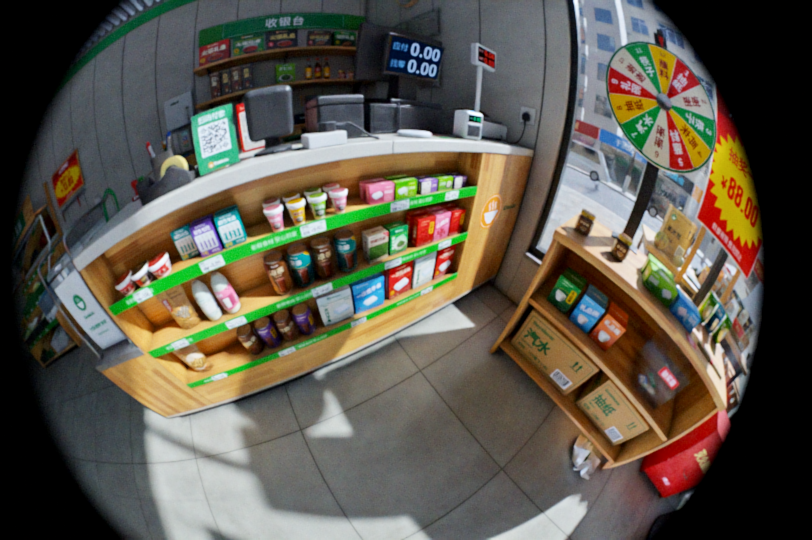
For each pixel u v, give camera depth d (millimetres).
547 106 639
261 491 454
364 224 721
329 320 766
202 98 1042
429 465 606
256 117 337
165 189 277
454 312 1214
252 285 612
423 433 715
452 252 943
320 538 340
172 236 351
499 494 461
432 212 772
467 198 804
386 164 632
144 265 313
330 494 502
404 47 475
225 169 347
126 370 312
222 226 401
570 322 616
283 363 720
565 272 639
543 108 662
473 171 727
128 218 218
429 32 884
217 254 397
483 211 846
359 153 454
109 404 379
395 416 776
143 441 374
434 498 494
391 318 920
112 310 243
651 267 303
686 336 160
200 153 307
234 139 341
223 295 480
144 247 338
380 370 946
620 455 312
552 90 571
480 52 529
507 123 871
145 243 336
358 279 682
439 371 937
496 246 1096
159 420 520
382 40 484
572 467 446
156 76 577
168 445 444
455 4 606
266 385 739
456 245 956
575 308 597
